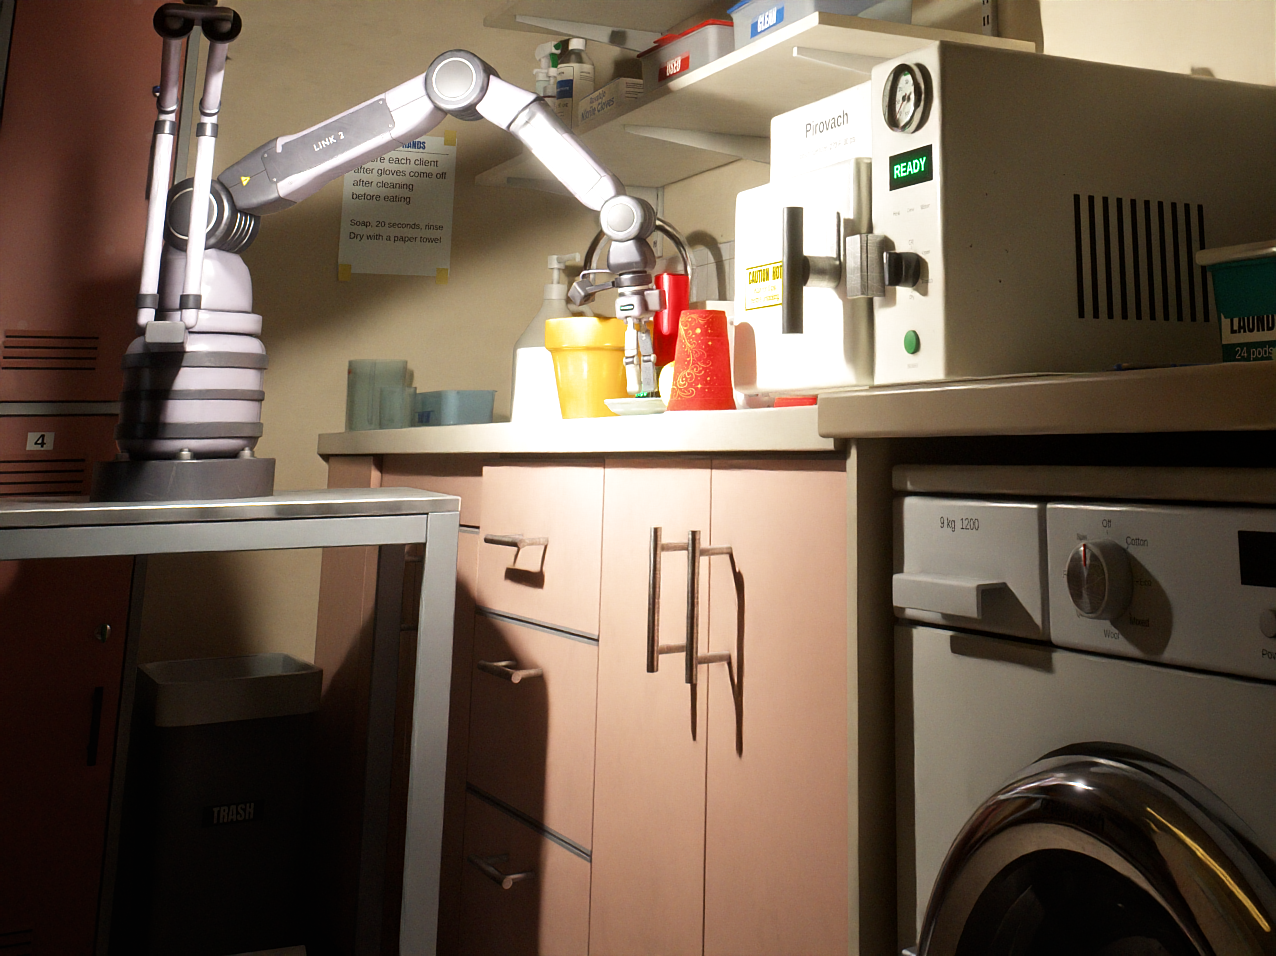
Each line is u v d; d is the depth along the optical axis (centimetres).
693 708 155.1
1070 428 104.0
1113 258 156.5
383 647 221.2
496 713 202.5
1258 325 144.6
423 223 315.9
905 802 125.4
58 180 254.9
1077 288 153.3
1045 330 150.2
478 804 204.2
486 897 197.6
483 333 317.8
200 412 189.1
